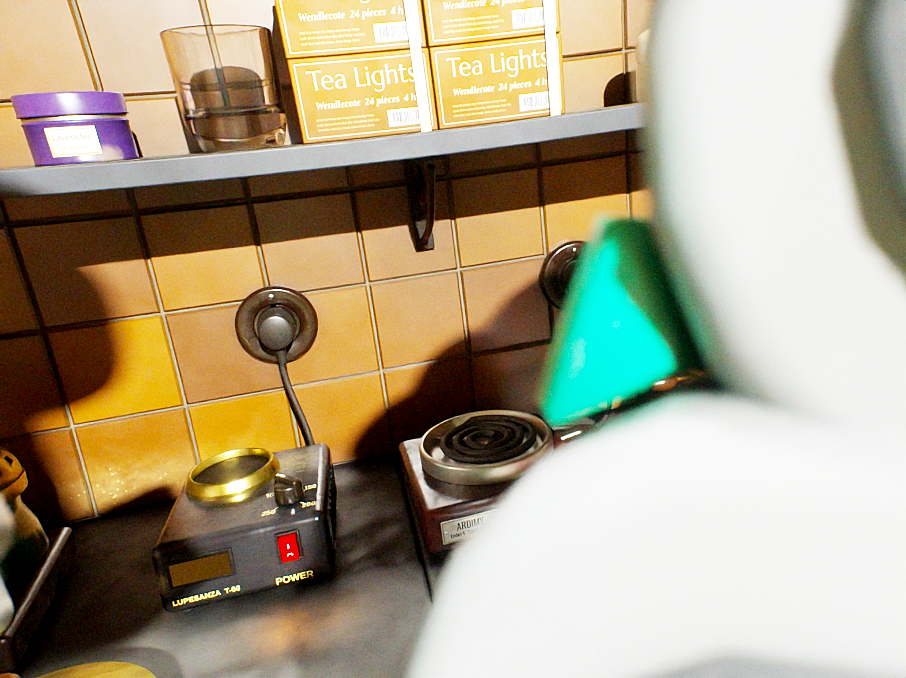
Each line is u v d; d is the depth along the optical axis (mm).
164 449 775
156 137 701
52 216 700
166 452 776
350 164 602
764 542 54
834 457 52
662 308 67
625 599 60
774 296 54
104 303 727
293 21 609
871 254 51
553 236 808
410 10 619
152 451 772
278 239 745
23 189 560
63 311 722
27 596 598
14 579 621
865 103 50
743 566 55
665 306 67
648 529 59
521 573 65
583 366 72
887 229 50
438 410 832
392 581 605
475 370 829
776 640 54
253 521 594
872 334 51
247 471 670
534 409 858
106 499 775
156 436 769
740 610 56
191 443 780
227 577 591
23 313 715
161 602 624
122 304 731
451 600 71
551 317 836
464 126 654
